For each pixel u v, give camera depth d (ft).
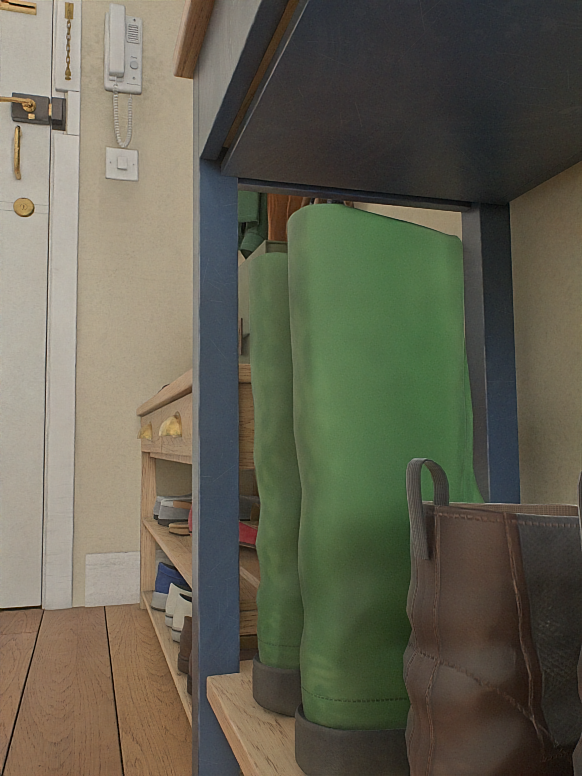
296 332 1.510
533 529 0.920
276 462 1.810
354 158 2.085
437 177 2.242
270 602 1.798
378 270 1.443
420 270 1.467
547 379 2.426
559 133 1.929
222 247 2.193
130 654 4.317
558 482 2.362
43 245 5.774
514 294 2.621
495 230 2.495
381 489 1.415
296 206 4.708
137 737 3.093
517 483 2.435
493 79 1.638
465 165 2.147
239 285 4.612
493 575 0.917
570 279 2.318
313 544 1.441
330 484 1.430
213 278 2.176
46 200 5.812
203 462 2.119
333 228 1.451
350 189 2.398
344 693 1.398
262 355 1.849
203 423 2.129
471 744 0.903
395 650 1.409
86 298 5.831
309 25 1.419
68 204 5.794
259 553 1.851
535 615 0.914
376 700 1.395
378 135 1.931
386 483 1.419
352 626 1.396
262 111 1.785
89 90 5.983
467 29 1.438
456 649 0.934
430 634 0.964
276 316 1.825
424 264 1.472
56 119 5.780
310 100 1.730
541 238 2.469
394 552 1.424
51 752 2.949
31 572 5.540
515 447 2.444
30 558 5.546
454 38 1.470
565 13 1.388
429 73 1.609
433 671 0.950
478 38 1.471
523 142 1.985
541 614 0.916
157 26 6.207
